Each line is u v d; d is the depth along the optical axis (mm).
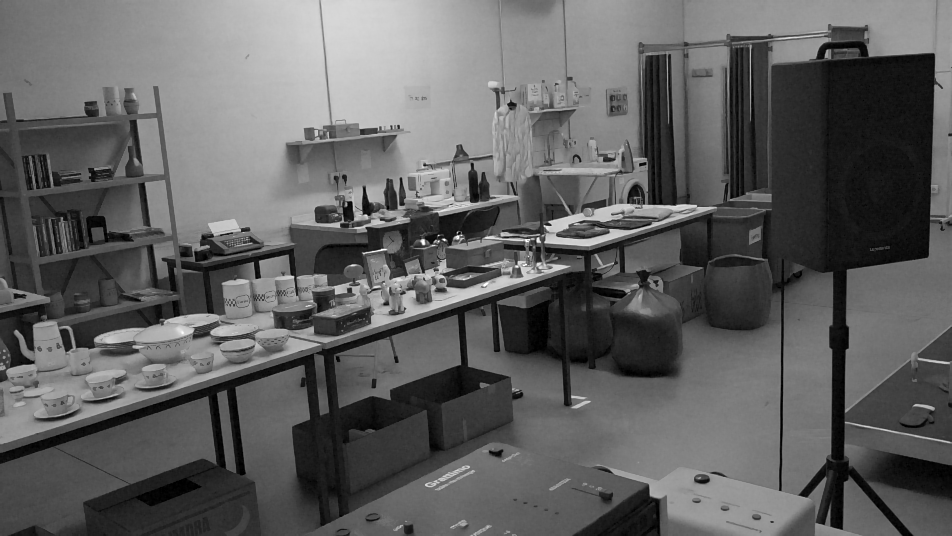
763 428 4286
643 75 10312
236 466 4136
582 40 9394
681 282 6132
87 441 4697
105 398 2951
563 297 4643
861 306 6334
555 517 1461
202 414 4995
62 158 5532
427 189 7884
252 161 6540
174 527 3246
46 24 5400
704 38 10730
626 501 1509
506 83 8553
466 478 1630
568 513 1472
